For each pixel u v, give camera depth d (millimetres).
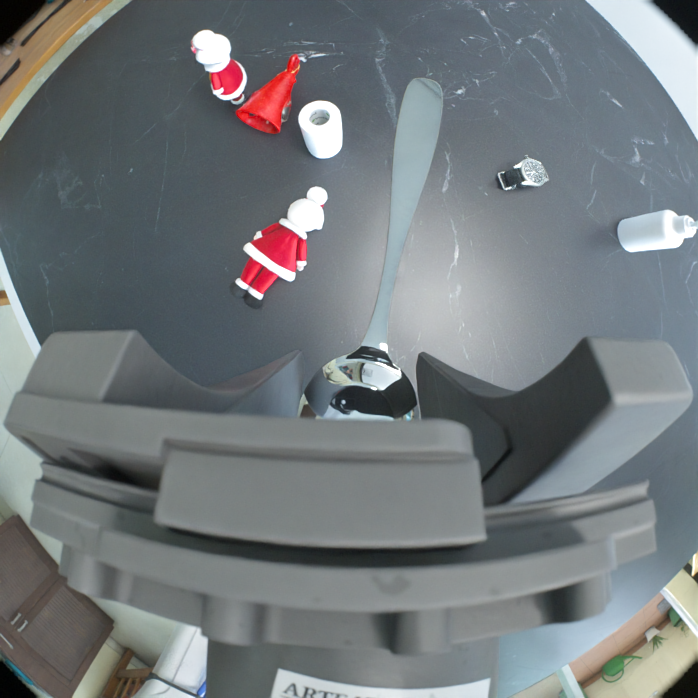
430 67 373
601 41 338
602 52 344
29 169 387
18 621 767
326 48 369
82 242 413
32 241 410
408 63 372
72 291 424
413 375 439
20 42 272
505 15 346
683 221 268
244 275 390
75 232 410
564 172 393
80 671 868
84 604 1300
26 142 377
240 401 80
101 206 405
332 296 425
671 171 379
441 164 397
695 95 273
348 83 380
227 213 409
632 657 1401
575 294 420
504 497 64
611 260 411
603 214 401
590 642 551
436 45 365
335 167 400
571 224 405
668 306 418
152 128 387
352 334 431
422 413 141
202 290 424
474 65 370
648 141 373
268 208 408
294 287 423
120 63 361
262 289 396
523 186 395
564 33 344
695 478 472
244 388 88
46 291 424
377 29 362
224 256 418
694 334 424
